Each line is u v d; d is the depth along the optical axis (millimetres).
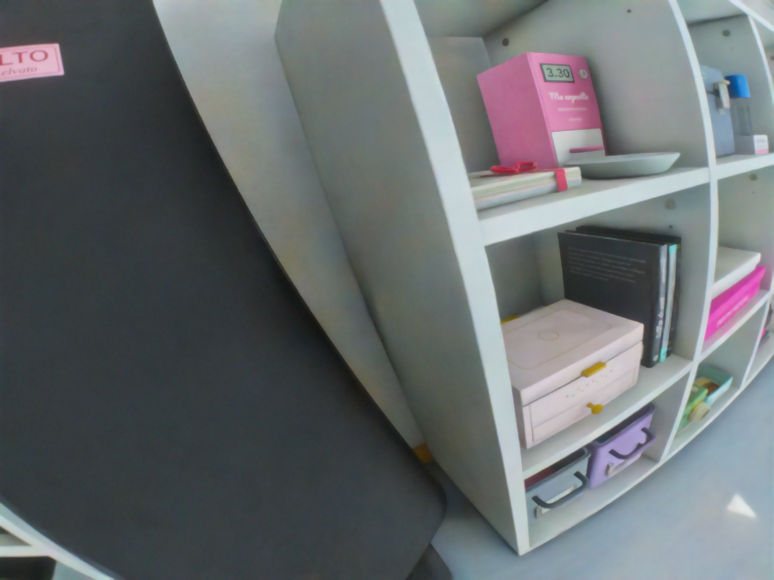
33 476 109
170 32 308
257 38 355
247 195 418
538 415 306
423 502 359
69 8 145
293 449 257
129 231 199
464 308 210
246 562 182
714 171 284
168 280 216
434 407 410
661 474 489
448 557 432
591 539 406
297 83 333
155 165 220
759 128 382
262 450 235
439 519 372
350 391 325
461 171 176
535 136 343
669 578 283
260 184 421
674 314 375
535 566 382
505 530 389
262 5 339
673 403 427
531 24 360
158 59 222
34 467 112
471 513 518
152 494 160
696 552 309
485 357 219
